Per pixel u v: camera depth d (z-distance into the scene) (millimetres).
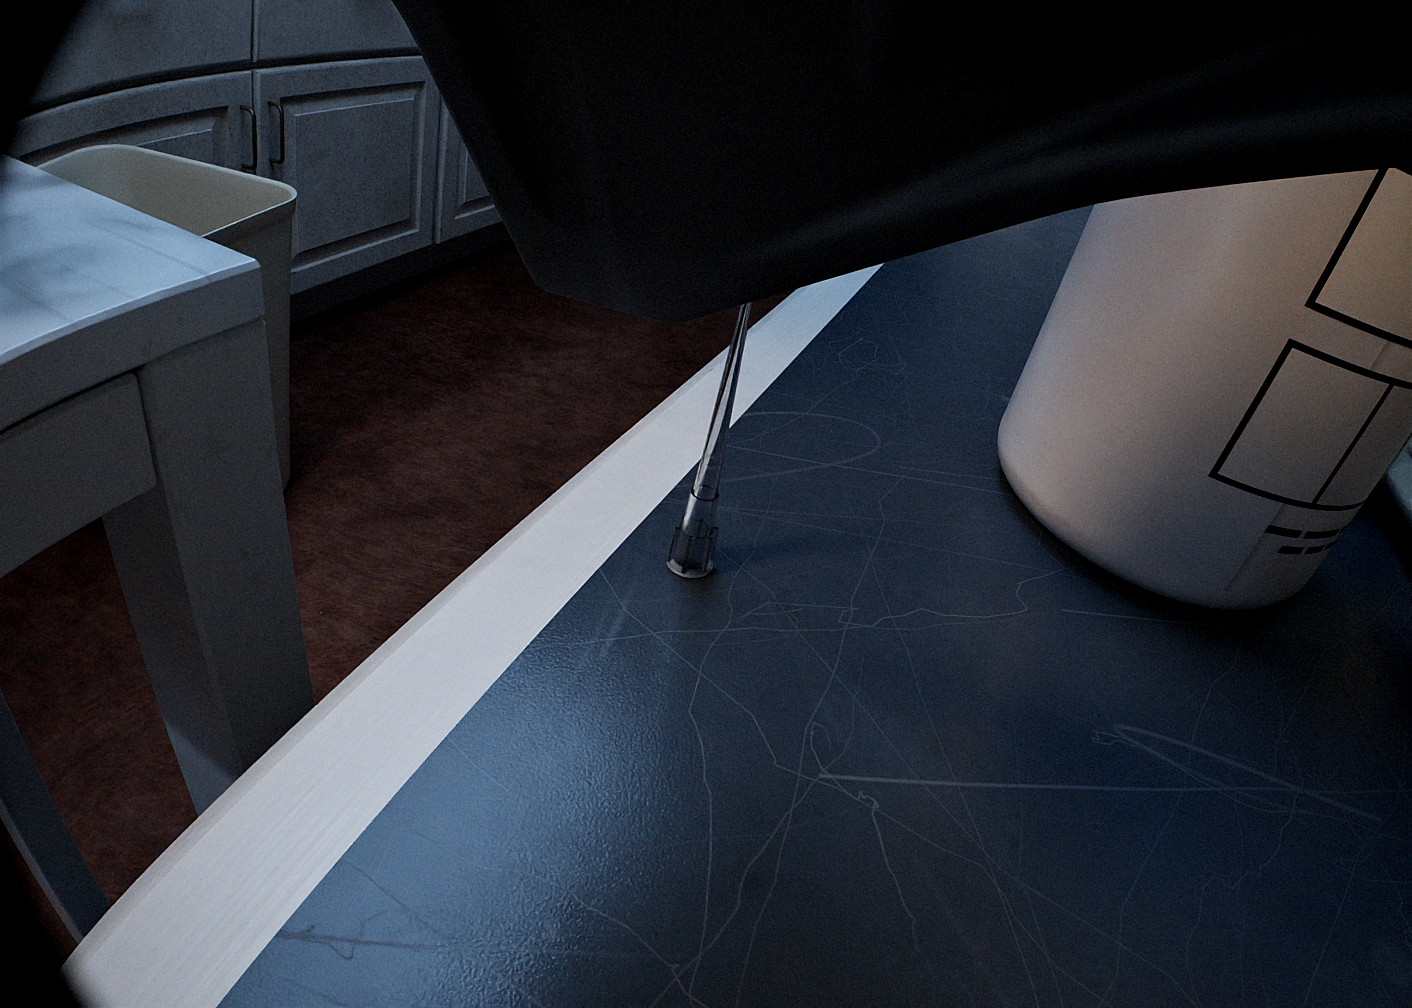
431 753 88
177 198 1083
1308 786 127
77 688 884
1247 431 135
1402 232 115
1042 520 164
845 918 88
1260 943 99
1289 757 132
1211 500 142
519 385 1754
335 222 1593
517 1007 70
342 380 1576
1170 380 138
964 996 84
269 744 252
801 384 192
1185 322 134
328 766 83
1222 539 146
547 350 1914
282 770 81
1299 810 122
